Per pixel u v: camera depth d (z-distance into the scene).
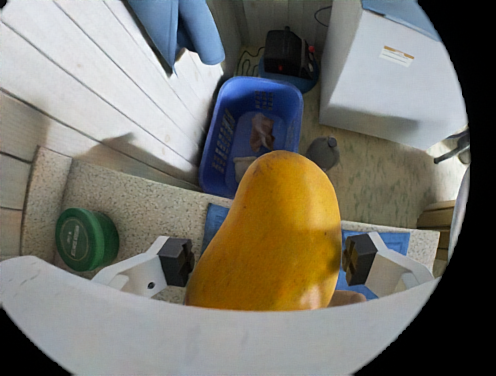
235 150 1.255
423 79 0.492
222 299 0.075
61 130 0.341
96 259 0.250
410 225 0.904
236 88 1.112
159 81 0.623
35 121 0.282
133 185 0.319
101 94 0.422
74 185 0.347
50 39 0.263
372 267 0.067
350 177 1.075
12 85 0.222
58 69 0.302
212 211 0.283
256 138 1.180
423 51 0.390
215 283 0.080
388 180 1.009
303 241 0.074
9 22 0.175
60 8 0.257
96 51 0.374
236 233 0.085
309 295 0.070
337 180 1.090
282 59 0.985
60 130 0.339
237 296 0.073
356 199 1.039
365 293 0.208
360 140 1.104
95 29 0.350
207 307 0.076
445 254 0.557
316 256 0.074
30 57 0.239
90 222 0.260
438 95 0.506
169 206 0.299
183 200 0.297
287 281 0.071
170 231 0.291
